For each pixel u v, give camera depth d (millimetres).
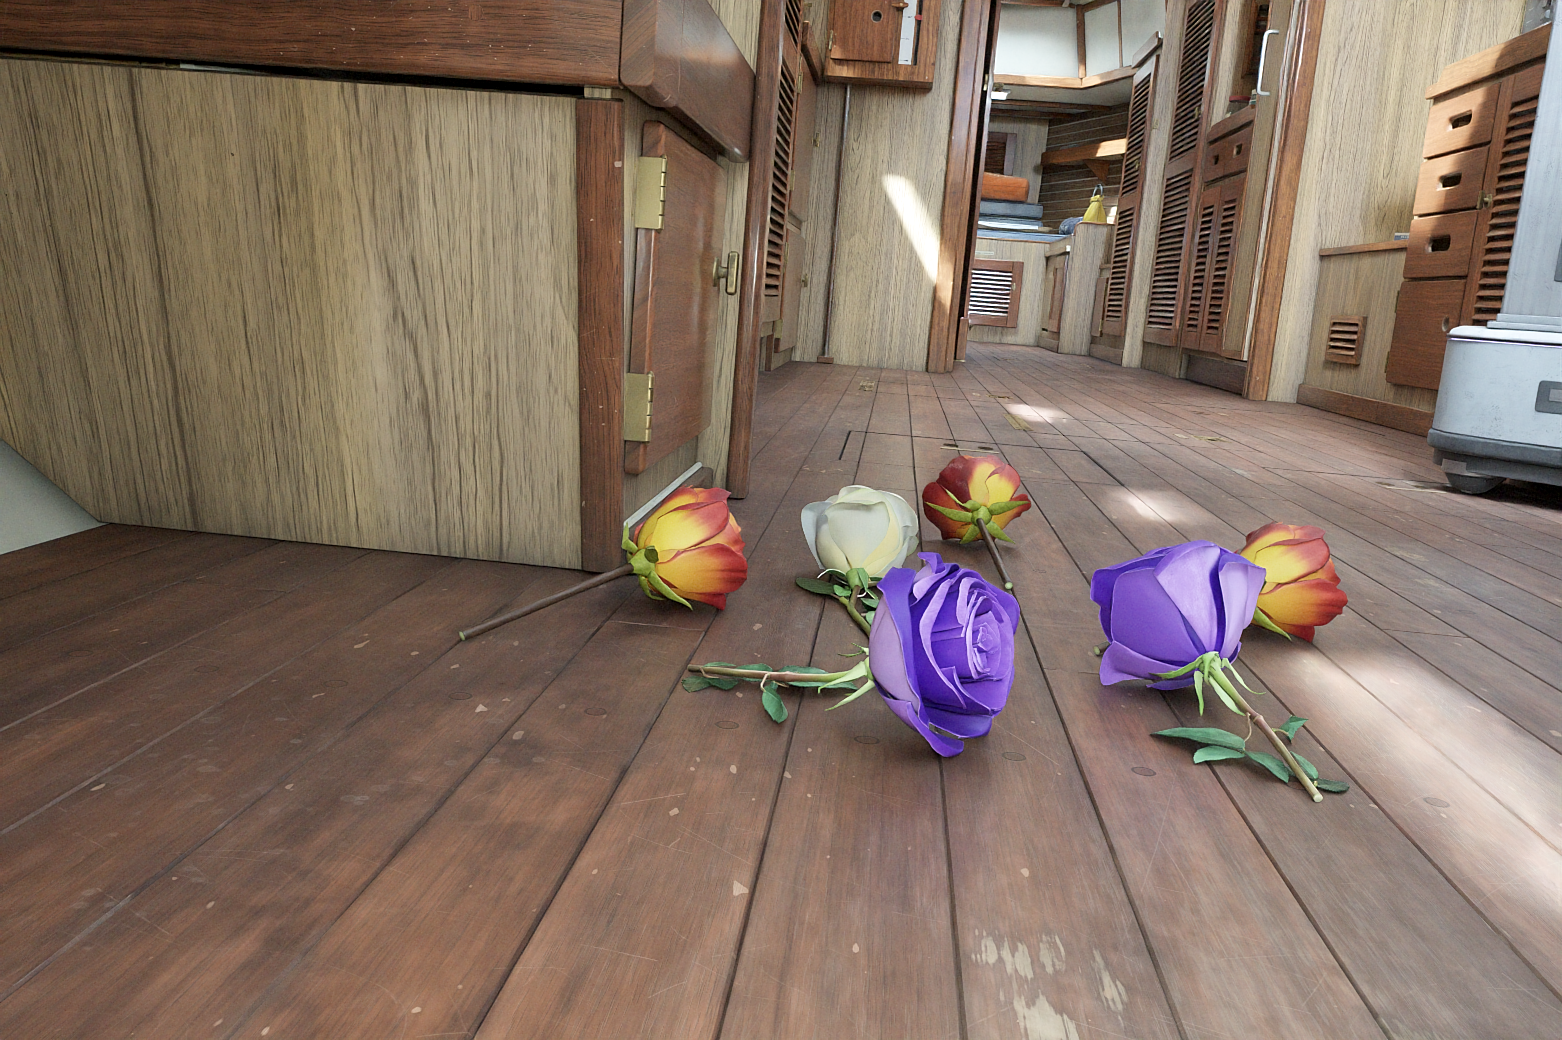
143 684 629
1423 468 2182
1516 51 2597
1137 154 5913
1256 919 475
